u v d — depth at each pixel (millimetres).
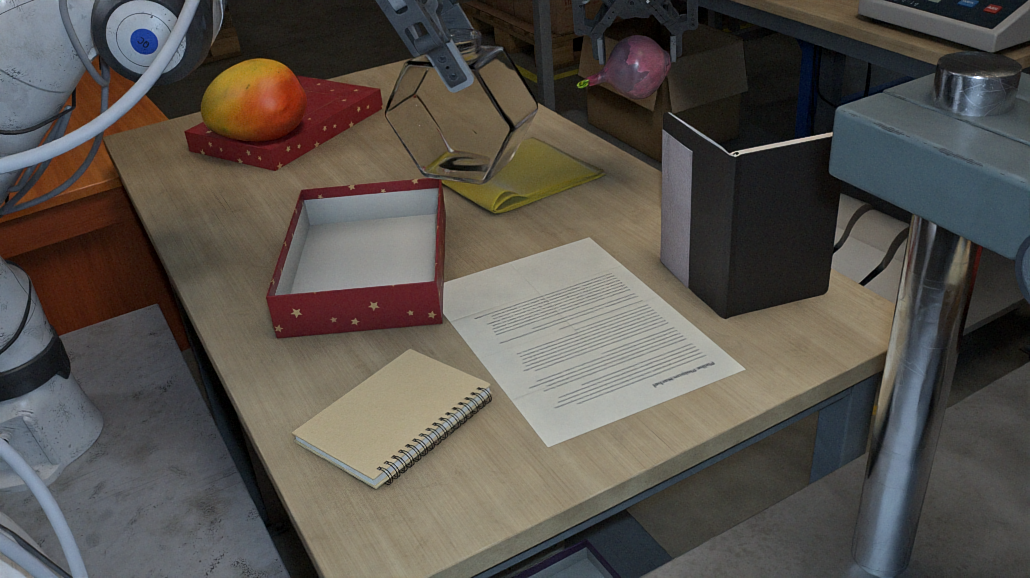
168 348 1285
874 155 464
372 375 889
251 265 1104
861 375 878
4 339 1007
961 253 496
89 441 1118
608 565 1183
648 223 1120
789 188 884
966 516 677
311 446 817
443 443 816
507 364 905
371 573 699
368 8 5216
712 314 952
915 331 531
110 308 1663
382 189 1152
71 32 848
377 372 893
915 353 537
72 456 1097
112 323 1349
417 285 944
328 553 719
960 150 424
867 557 636
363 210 1166
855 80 3798
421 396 854
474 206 1190
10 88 862
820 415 998
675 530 1855
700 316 950
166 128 1499
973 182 418
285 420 858
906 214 2349
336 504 763
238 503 1022
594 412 836
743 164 855
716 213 899
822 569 647
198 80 4389
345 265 1083
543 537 742
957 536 662
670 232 1001
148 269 1673
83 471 1083
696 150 901
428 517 743
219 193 1278
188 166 1364
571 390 865
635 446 796
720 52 2611
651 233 1100
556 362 902
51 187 1515
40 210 1484
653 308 968
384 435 812
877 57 1757
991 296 2022
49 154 427
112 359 1272
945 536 663
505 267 1058
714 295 946
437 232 1029
